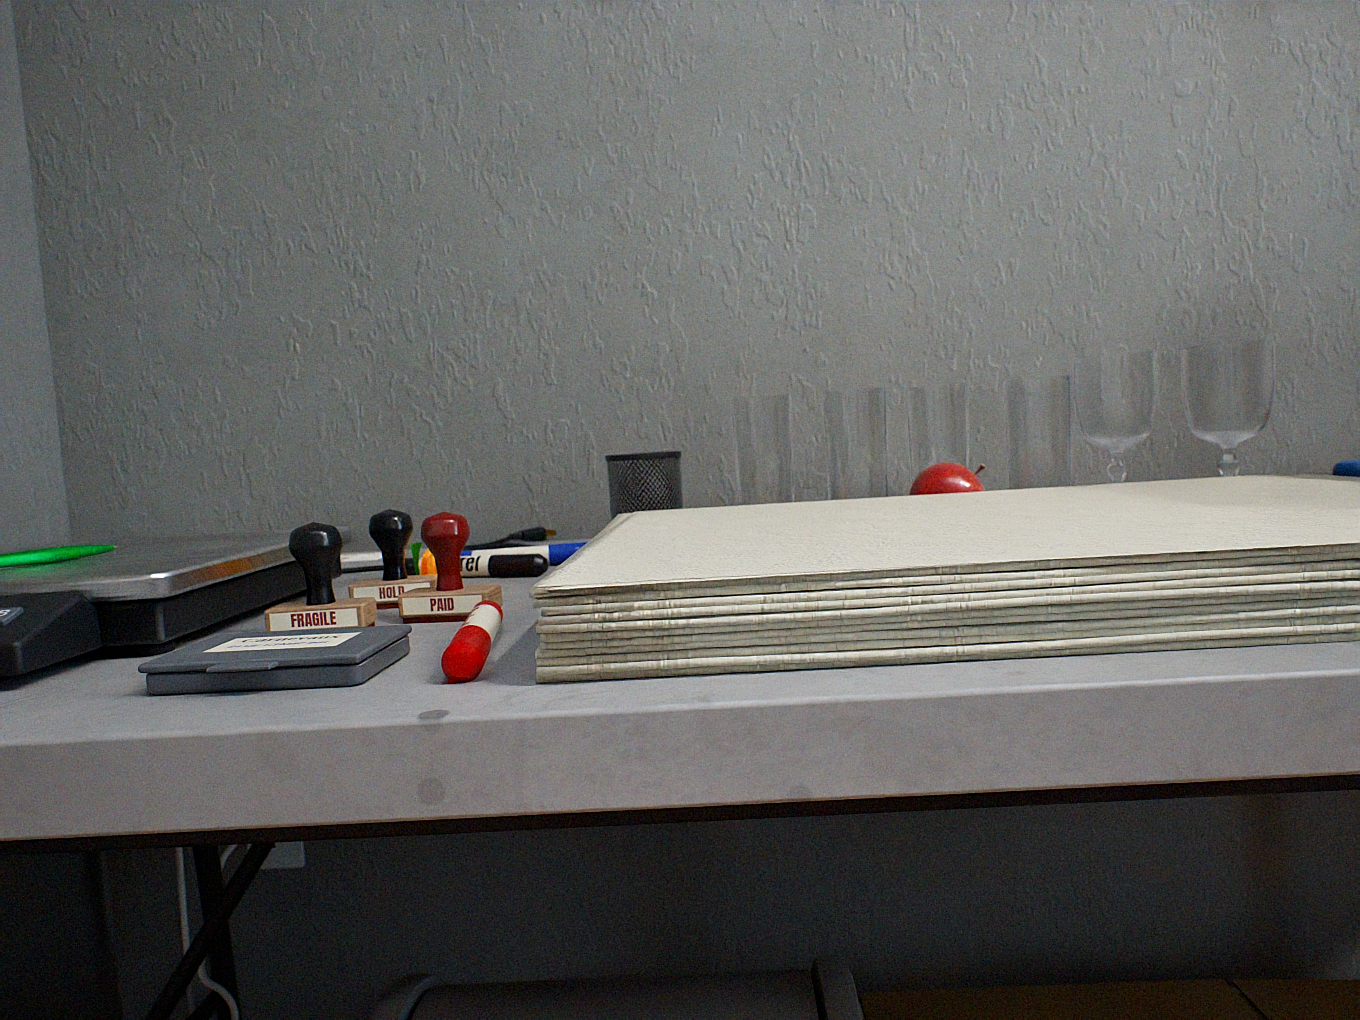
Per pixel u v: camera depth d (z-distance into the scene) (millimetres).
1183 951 1199
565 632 448
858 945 1210
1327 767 397
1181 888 1193
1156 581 438
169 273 1169
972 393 1153
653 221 1148
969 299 1144
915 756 401
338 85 1146
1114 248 1135
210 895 1074
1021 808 1191
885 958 1210
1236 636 438
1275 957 1196
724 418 1163
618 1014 614
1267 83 1116
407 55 1141
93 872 1204
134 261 1169
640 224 1148
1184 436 1150
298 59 1145
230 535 824
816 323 1152
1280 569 436
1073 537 510
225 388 1178
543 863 1213
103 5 1146
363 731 407
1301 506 592
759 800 405
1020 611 440
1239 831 1185
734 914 1212
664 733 404
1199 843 1188
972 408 1154
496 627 551
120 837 475
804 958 1213
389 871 1220
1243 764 398
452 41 1138
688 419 1165
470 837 1213
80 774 412
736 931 1213
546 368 1165
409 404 1173
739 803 406
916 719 400
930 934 1206
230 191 1159
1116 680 399
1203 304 1137
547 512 1178
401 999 630
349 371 1172
